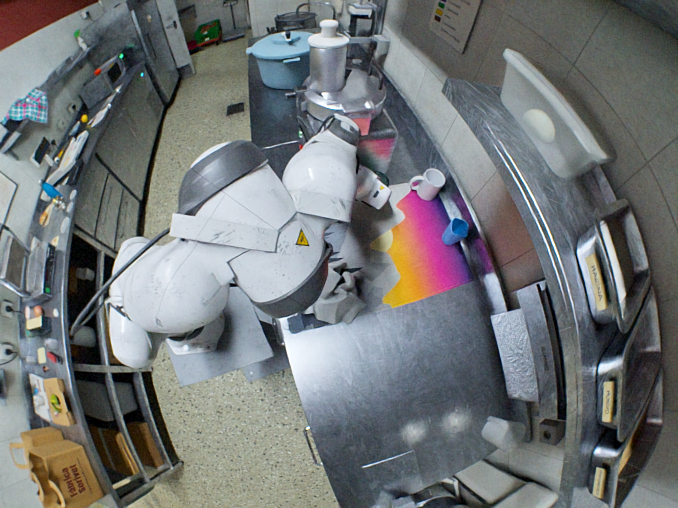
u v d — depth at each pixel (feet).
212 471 3.738
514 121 0.989
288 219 0.841
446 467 1.881
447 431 2.055
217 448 4.019
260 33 7.029
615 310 0.475
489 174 2.180
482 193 2.375
